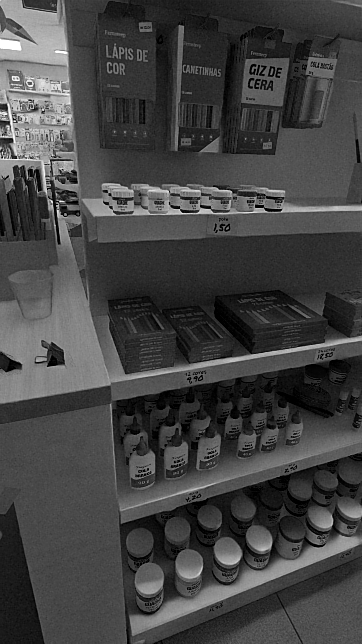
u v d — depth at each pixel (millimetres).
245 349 718
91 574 501
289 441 854
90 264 783
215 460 785
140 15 556
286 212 613
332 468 1182
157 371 635
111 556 499
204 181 790
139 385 616
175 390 937
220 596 856
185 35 580
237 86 663
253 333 685
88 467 413
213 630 908
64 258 779
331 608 961
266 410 960
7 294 540
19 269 531
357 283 1083
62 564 471
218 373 666
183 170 764
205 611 840
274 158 822
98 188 722
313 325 729
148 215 535
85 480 420
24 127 8422
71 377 372
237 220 587
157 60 662
